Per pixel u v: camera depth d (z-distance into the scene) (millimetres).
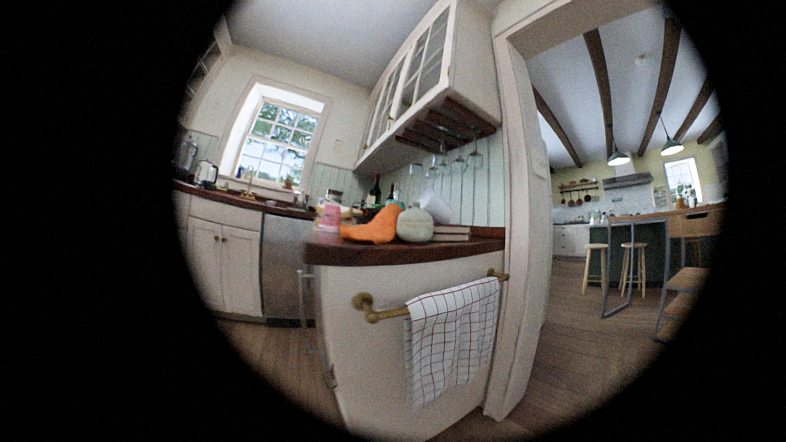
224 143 824
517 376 393
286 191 1235
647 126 1875
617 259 1519
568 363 571
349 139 1773
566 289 1757
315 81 1527
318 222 443
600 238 1778
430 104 626
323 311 425
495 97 725
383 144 1013
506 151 660
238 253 573
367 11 988
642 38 750
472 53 675
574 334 844
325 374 335
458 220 819
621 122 2039
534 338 497
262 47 993
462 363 285
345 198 1658
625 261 1375
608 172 3444
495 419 303
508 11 838
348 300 242
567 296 1550
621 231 1574
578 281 1946
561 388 402
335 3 849
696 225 408
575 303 1339
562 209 4257
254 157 1209
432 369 237
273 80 1172
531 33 728
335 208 406
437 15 888
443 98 586
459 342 297
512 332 452
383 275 299
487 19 940
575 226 3411
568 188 4245
